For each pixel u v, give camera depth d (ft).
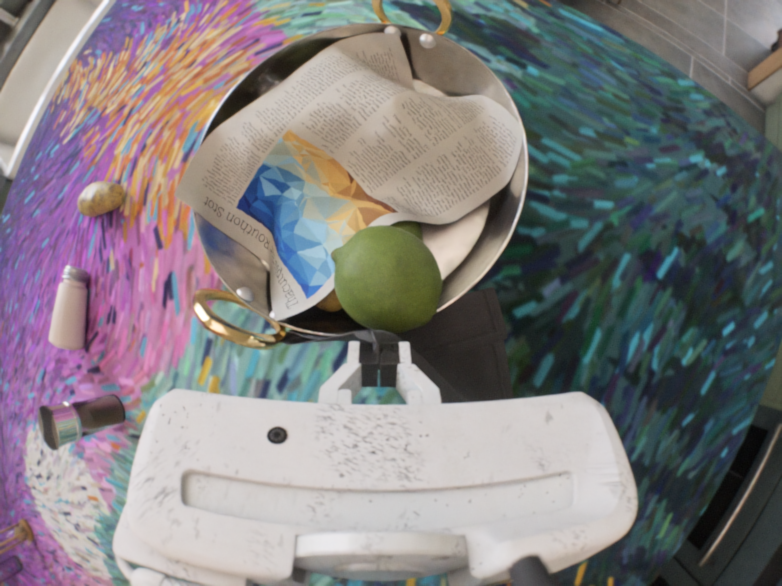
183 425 0.386
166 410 0.401
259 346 0.700
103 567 1.130
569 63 0.967
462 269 0.938
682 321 0.855
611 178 0.926
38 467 1.241
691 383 0.831
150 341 1.121
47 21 1.773
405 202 0.931
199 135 1.152
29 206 1.363
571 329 0.921
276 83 1.006
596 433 0.377
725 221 0.839
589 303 0.917
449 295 0.851
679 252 0.872
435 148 0.848
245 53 1.159
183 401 0.418
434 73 0.974
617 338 0.894
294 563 0.295
